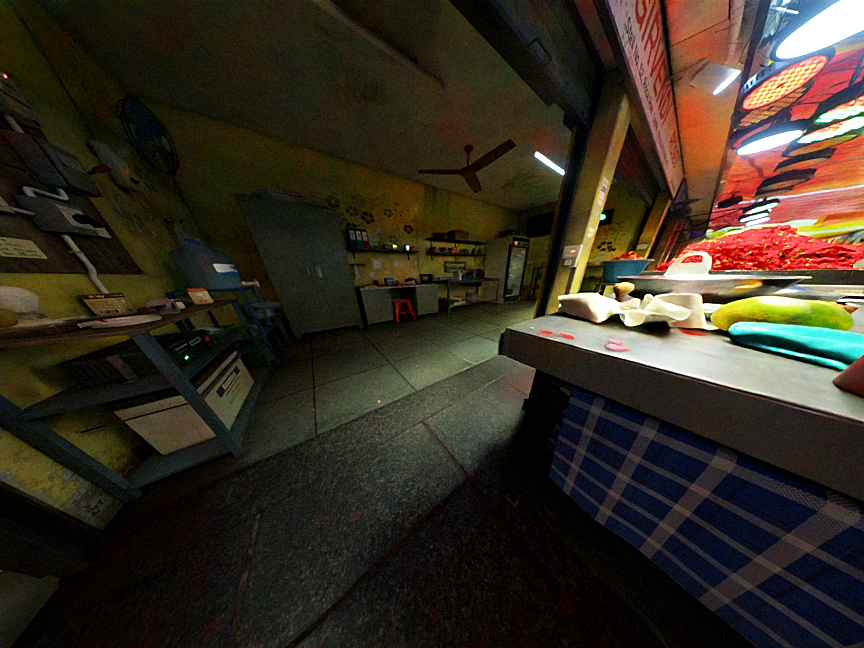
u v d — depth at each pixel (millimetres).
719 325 238
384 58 1156
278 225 1679
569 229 1339
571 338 228
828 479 113
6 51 694
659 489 207
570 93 937
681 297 258
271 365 1518
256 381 1190
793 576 150
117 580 446
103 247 790
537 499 477
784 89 932
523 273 4053
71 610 407
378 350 1769
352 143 1894
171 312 719
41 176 647
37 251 586
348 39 1058
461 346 1810
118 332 482
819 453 113
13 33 736
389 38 1058
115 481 574
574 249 1315
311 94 1373
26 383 492
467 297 3498
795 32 538
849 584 132
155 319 589
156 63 1152
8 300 427
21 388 482
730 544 173
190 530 532
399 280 3053
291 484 643
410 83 1311
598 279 3424
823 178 2679
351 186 2266
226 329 1044
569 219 1320
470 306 3920
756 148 1279
